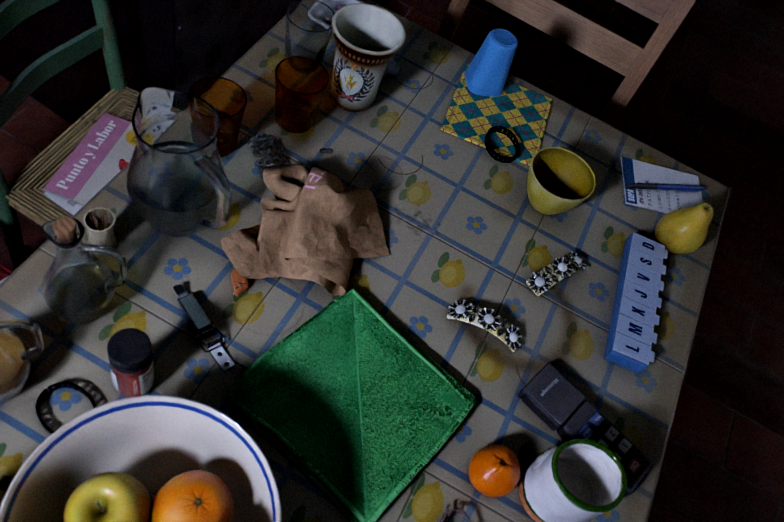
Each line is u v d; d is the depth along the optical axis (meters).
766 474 1.809
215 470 0.739
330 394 0.845
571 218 1.106
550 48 2.573
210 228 0.946
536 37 2.591
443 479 0.831
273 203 0.930
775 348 2.044
